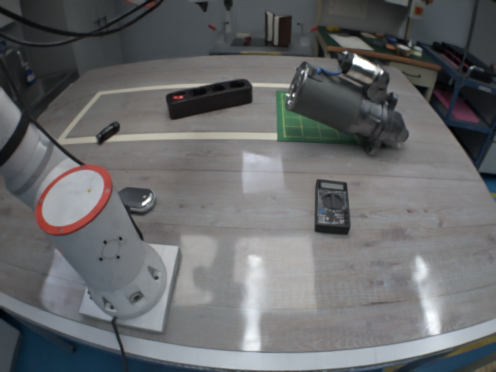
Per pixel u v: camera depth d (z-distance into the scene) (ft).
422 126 2.745
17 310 1.258
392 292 1.465
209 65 3.800
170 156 2.332
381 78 1.911
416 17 4.896
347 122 2.147
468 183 2.112
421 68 4.922
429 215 1.866
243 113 2.805
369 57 5.008
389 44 5.476
